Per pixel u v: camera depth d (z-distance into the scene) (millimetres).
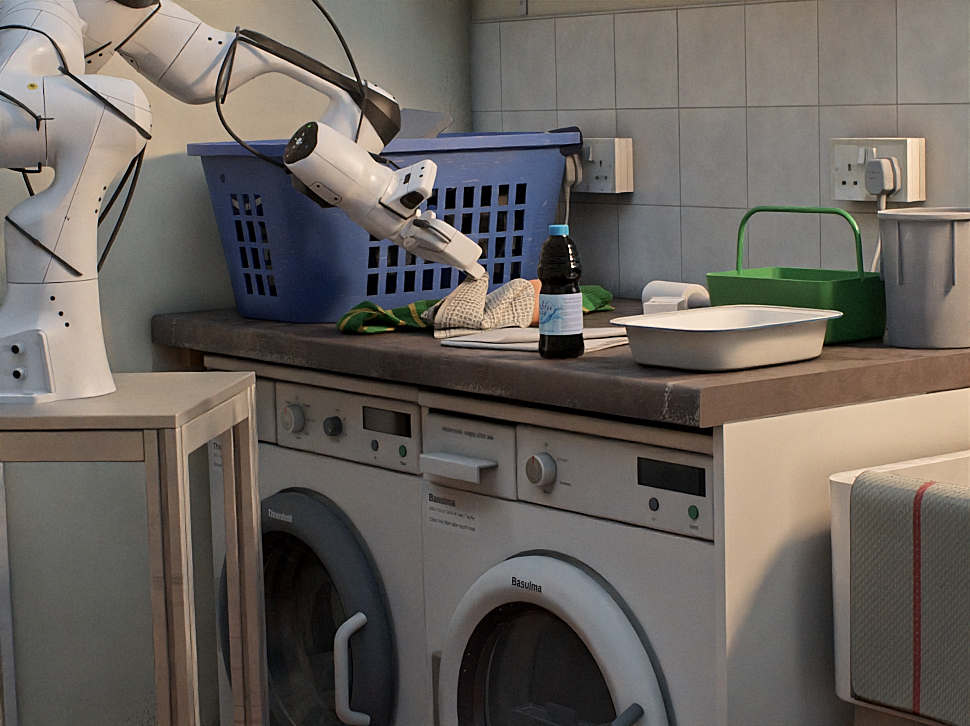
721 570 2507
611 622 2662
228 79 3013
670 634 2621
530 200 3439
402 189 2993
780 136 3234
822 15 3142
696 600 2577
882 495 2436
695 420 2466
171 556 2511
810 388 2560
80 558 3462
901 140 2995
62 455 2515
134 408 2551
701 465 2542
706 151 3367
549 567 2749
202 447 3577
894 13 3032
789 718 2583
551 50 3649
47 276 2635
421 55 3771
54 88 2628
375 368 2982
